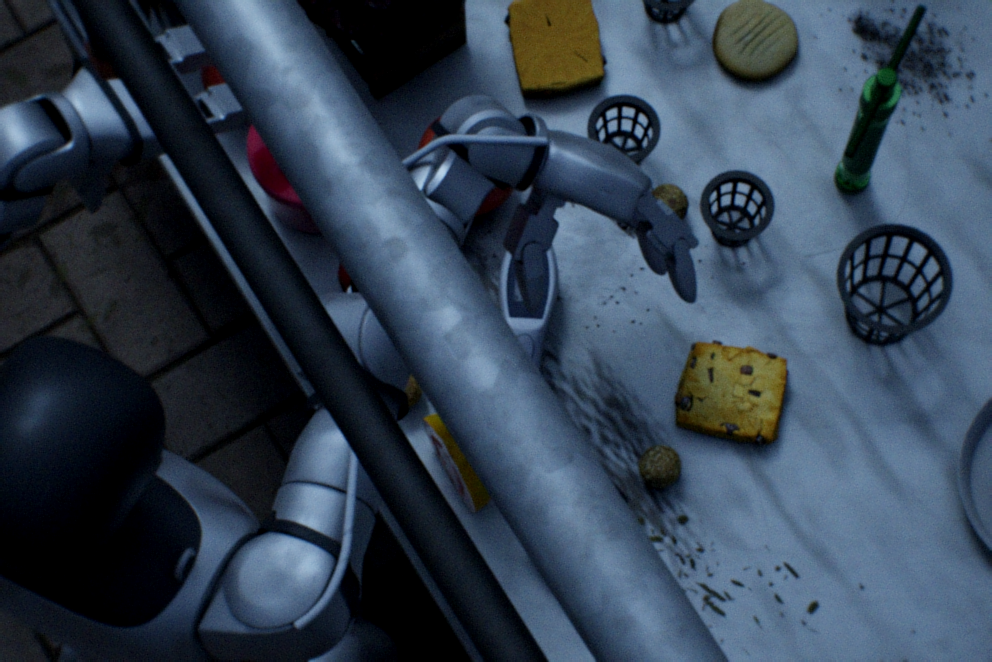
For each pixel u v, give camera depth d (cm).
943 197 203.8
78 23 275.1
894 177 204.3
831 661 192.7
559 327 200.7
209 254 292.7
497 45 207.9
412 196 75.4
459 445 74.1
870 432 198.0
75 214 294.6
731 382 197.2
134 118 177.8
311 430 171.7
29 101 177.2
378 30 194.6
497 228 203.2
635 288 201.7
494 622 72.8
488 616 72.9
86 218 294.0
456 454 188.6
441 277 74.2
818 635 193.3
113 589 165.0
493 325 74.0
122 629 166.2
